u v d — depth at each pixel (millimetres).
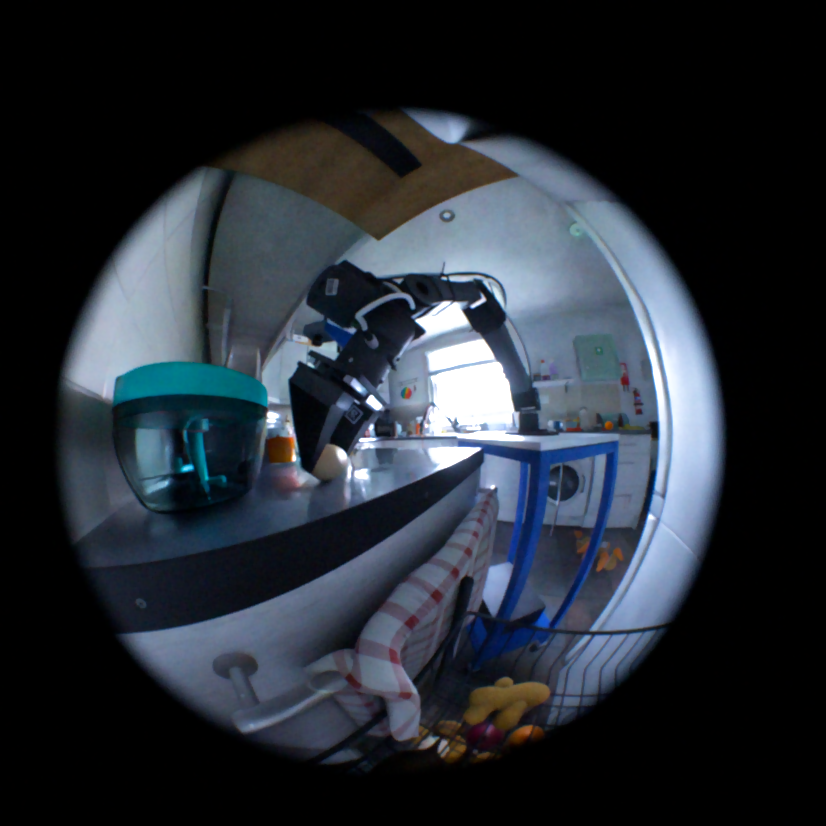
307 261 276
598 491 851
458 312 1687
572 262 521
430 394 2586
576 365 1240
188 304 166
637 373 682
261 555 66
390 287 169
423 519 192
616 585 291
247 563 60
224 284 241
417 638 104
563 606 264
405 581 121
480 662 267
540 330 1447
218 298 275
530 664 220
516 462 1385
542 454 233
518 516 649
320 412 171
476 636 359
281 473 238
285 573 74
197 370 69
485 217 476
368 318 171
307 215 149
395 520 147
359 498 133
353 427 227
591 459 933
